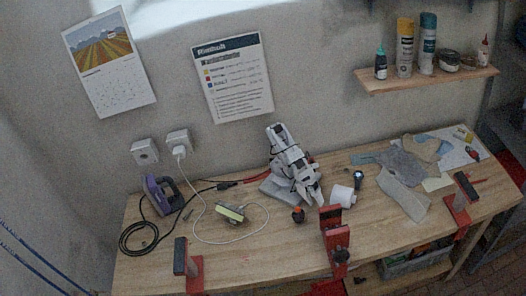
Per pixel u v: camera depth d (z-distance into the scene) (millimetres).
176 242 862
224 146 1161
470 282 1461
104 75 871
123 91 925
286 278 880
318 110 1112
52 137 986
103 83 889
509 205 888
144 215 1139
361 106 1126
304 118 1130
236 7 845
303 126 1150
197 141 1128
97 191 1214
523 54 874
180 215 1116
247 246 977
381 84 917
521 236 1455
